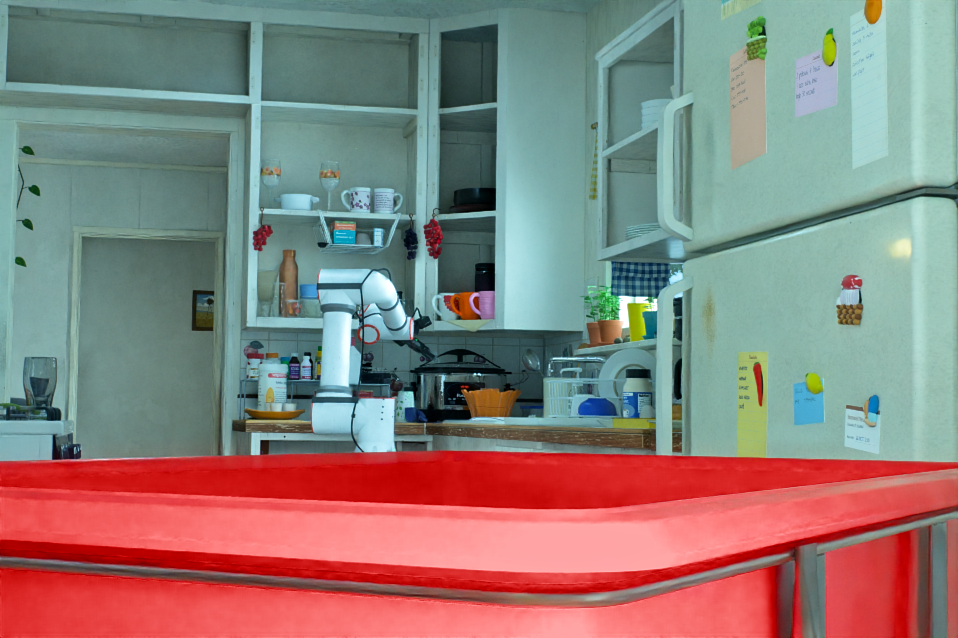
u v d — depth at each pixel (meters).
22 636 0.781
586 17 5.807
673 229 2.403
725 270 2.274
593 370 5.586
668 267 4.638
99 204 9.362
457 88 6.253
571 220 5.744
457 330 5.782
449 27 5.877
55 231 9.295
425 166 5.889
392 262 6.148
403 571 0.679
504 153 5.709
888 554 1.133
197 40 6.032
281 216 5.810
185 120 5.990
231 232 6.002
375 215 5.836
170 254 10.393
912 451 1.718
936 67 1.741
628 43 4.323
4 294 5.799
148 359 10.317
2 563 0.766
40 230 9.275
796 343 2.025
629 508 0.670
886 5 1.807
